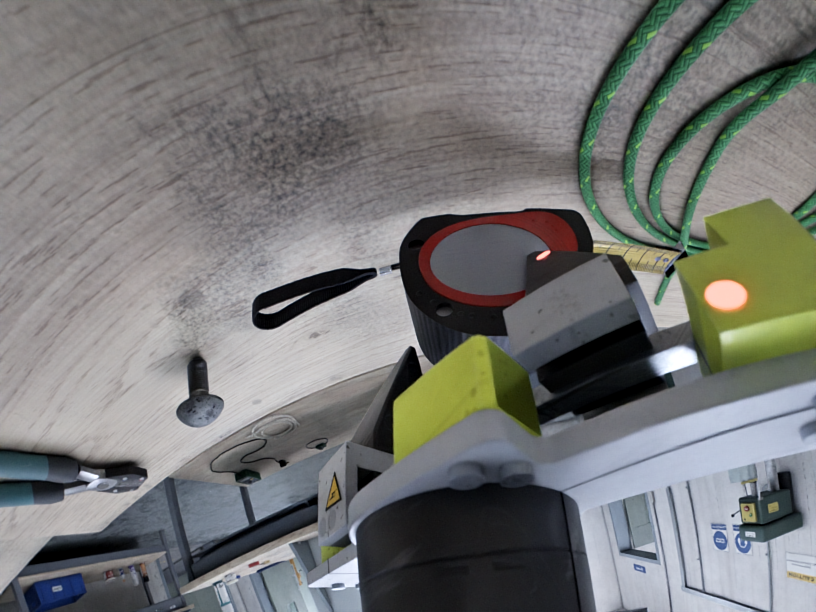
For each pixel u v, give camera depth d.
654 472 0.054
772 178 0.056
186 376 0.110
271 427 1.207
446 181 0.069
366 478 0.091
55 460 0.068
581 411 0.066
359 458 0.085
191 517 2.166
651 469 0.053
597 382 0.054
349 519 0.059
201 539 2.990
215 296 0.075
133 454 0.133
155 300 0.053
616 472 0.053
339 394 1.228
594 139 0.051
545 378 0.054
